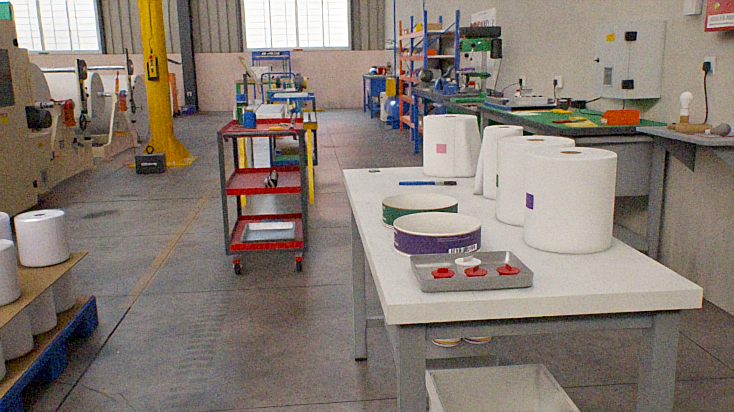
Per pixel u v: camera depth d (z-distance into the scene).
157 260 4.210
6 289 2.426
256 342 2.963
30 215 2.903
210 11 16.105
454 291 1.258
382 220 1.784
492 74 7.078
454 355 2.390
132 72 9.680
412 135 9.806
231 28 16.236
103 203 5.940
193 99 15.960
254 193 3.783
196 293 3.601
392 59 15.222
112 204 5.891
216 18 16.153
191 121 13.754
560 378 2.585
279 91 9.169
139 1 7.729
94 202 5.989
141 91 10.531
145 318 3.267
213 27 16.191
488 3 7.131
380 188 2.258
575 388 2.506
